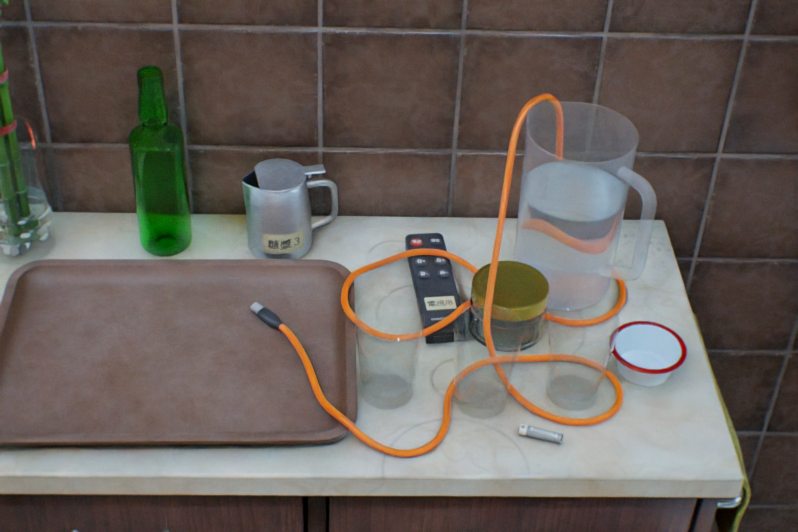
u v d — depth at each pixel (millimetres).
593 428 1268
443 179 1501
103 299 1389
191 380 1296
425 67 1406
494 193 1516
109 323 1359
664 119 1456
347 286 1385
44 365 1306
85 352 1323
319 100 1432
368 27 1375
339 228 1509
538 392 1305
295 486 1216
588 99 1436
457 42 1387
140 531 1276
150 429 1242
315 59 1397
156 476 1204
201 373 1305
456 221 1527
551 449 1245
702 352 1361
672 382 1324
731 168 1501
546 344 1362
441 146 1472
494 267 1318
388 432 1255
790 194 1527
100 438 1209
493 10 1363
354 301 1376
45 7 1349
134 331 1351
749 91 1435
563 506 1266
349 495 1227
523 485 1222
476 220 1530
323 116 1444
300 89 1420
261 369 1312
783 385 1730
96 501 1246
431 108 1439
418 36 1381
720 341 1675
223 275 1418
